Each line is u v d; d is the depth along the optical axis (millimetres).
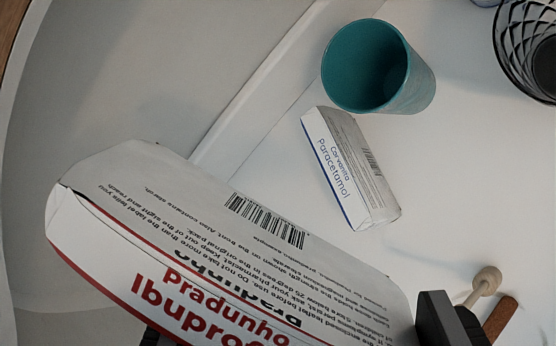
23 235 311
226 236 117
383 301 136
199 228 113
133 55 287
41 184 299
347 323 111
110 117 314
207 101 383
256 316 96
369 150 413
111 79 287
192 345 97
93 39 249
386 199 386
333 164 363
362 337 109
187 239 104
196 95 367
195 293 95
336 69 350
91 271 93
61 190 90
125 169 115
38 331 338
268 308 98
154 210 106
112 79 288
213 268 100
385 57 388
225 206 135
